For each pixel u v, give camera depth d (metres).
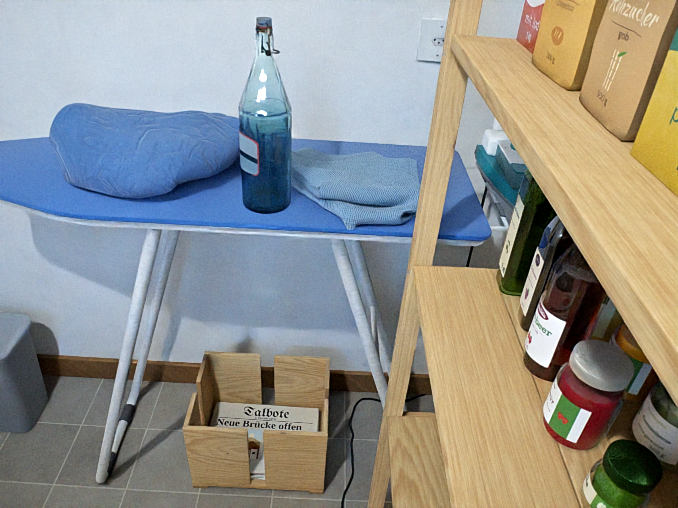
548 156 0.371
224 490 1.466
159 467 1.511
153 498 1.433
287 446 1.353
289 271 1.519
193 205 0.952
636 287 0.250
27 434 1.567
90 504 1.406
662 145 0.347
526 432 0.616
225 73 1.204
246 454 1.375
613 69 0.414
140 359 1.569
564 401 0.572
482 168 1.148
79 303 1.594
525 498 0.547
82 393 1.706
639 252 0.276
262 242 1.463
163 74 1.205
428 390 1.776
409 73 1.200
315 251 1.479
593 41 0.475
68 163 0.923
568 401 0.567
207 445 1.355
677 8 0.347
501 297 0.821
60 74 1.206
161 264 1.377
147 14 1.132
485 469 0.573
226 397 1.636
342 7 1.123
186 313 1.612
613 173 0.355
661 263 0.269
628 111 0.394
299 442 1.343
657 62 0.367
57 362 1.720
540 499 0.547
